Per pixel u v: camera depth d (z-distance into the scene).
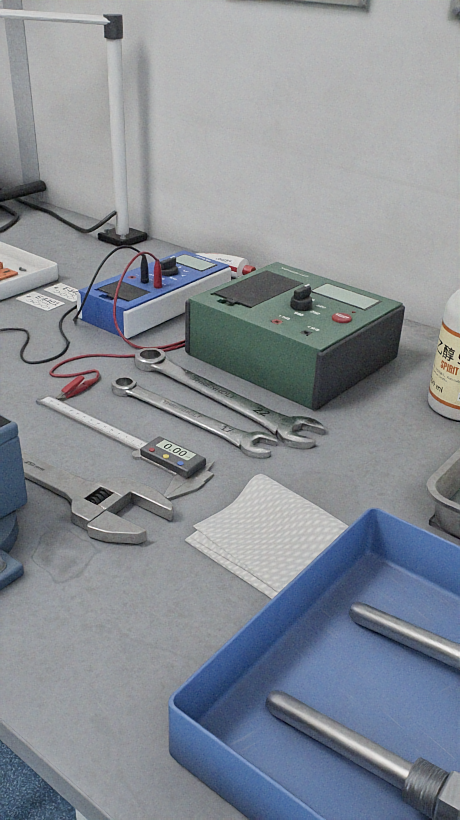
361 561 0.645
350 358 0.864
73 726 0.509
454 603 0.609
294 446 0.788
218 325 0.899
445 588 0.617
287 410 0.851
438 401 0.844
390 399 0.878
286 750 0.495
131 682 0.539
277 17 1.014
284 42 1.021
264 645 0.554
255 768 0.433
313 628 0.582
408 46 0.923
